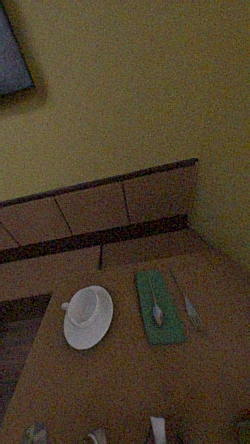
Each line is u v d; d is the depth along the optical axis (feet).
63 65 1.936
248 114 1.667
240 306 1.064
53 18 1.703
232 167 2.041
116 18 1.729
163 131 2.464
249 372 0.785
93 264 2.958
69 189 2.781
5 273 3.321
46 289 2.651
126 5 1.677
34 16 1.688
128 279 1.483
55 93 2.099
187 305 1.123
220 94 1.999
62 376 0.935
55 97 2.125
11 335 3.331
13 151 2.519
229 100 1.878
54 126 2.336
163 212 3.187
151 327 1.039
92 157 2.650
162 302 1.176
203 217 3.045
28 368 1.010
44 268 3.179
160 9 1.707
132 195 2.892
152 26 1.780
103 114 2.278
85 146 2.535
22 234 3.340
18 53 1.693
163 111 2.297
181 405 0.739
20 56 1.709
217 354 0.872
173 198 2.987
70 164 2.702
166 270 1.480
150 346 0.972
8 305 2.905
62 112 2.234
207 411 0.707
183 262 1.523
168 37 1.840
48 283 2.764
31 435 0.745
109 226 3.341
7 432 0.782
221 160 2.222
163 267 1.521
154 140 2.539
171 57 1.947
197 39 1.864
